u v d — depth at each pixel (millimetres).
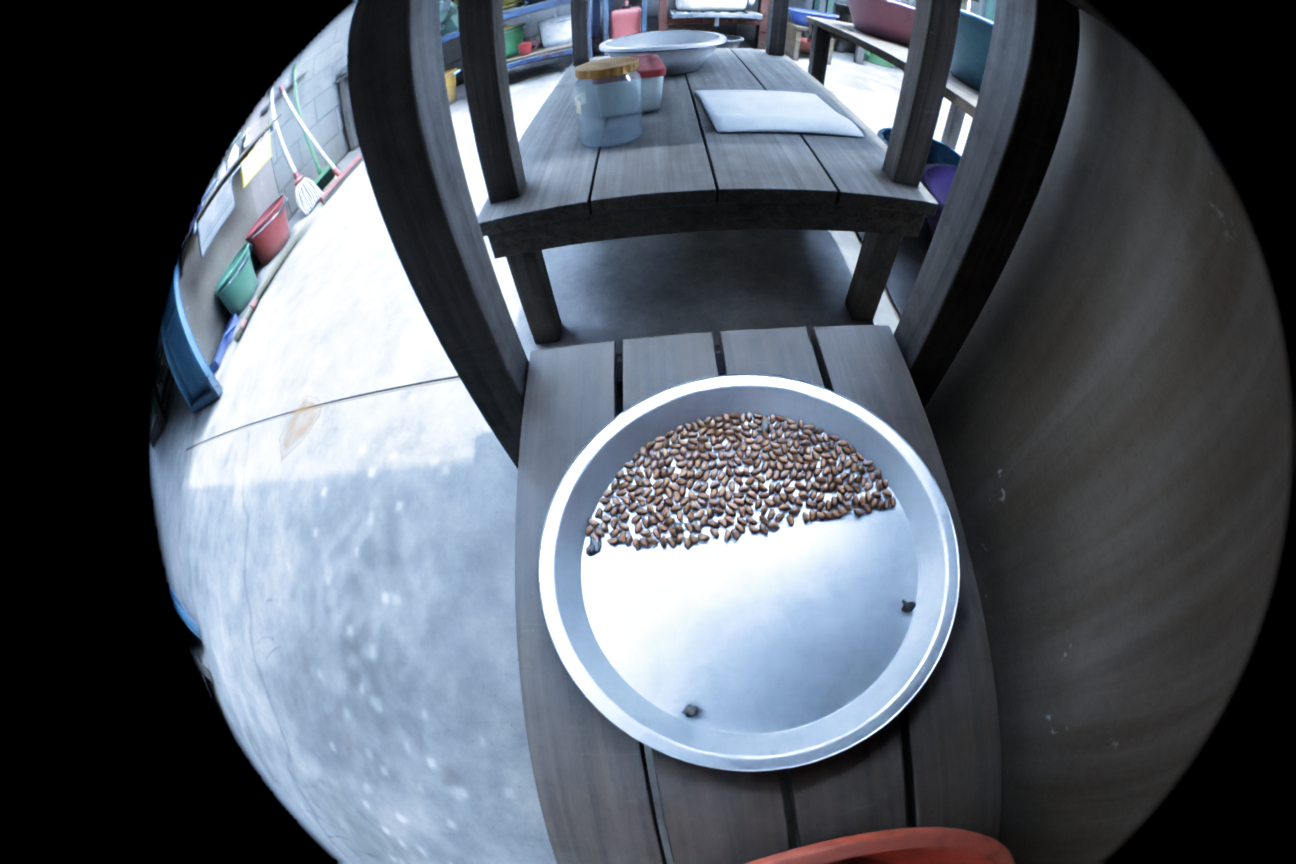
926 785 298
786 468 447
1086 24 99
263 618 454
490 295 398
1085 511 355
